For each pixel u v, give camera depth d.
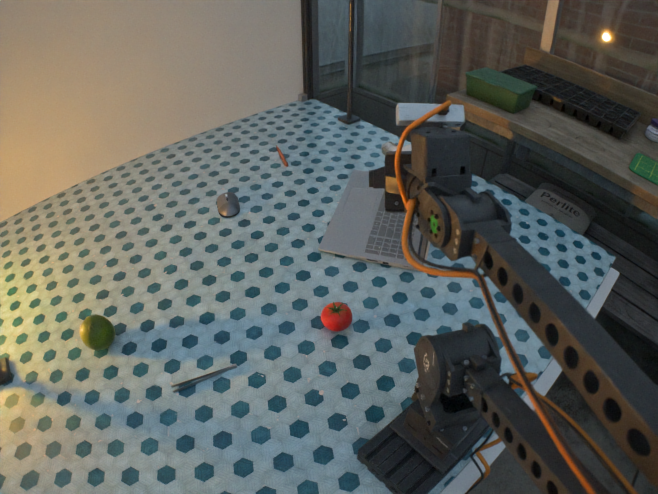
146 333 0.762
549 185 1.579
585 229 1.419
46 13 0.861
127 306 0.813
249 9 1.276
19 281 0.860
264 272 0.892
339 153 1.289
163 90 1.241
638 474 1.078
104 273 0.887
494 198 0.423
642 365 1.407
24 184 1.061
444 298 0.829
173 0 1.088
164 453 0.577
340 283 0.866
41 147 1.048
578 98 1.235
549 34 1.399
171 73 1.227
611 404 0.229
